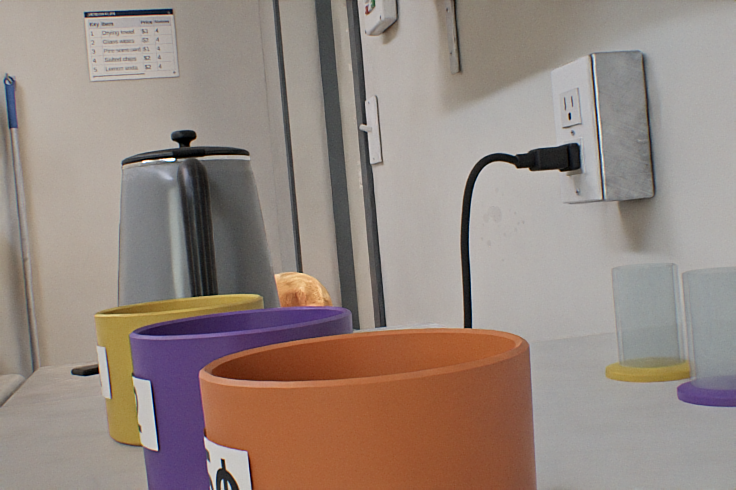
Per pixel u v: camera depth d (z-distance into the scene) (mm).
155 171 814
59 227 2961
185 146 879
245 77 3089
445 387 197
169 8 3036
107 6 2994
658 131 742
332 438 194
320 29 2663
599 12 819
